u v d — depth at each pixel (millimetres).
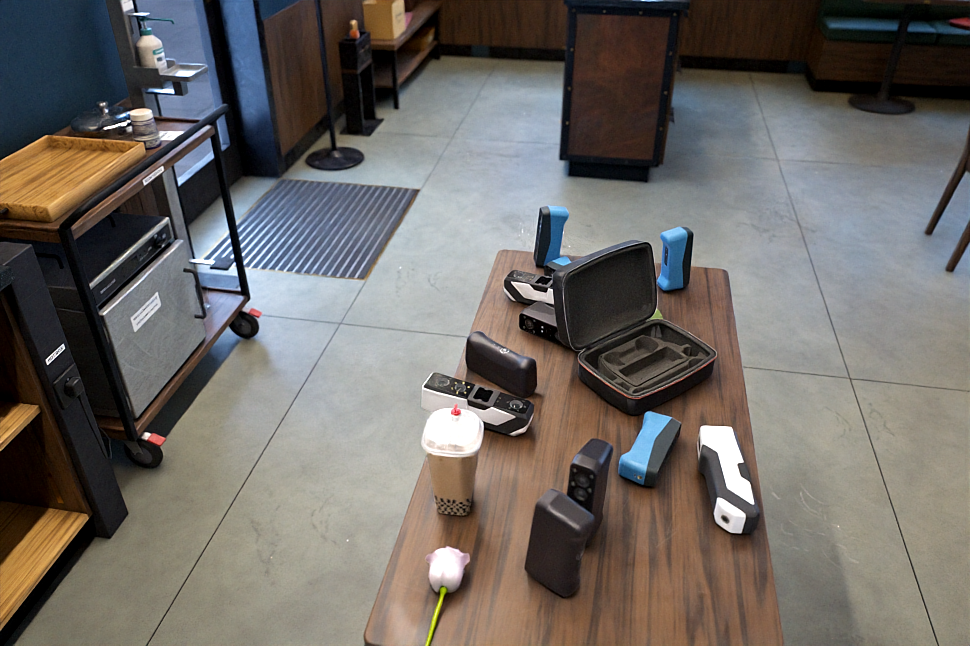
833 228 3831
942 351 2981
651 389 1521
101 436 2361
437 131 4946
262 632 1980
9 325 1803
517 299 1870
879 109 5231
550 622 1150
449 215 3953
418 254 3616
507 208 4019
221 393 2774
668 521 1310
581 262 1591
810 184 4266
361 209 4011
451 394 1482
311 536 2237
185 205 3798
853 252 3629
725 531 1293
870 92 5542
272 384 2816
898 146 4728
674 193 4170
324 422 2645
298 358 2947
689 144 4758
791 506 2330
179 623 2002
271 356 2957
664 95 3988
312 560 2167
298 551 2193
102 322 2175
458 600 1182
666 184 4267
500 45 6255
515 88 5674
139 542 2220
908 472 2447
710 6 5814
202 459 2498
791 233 3787
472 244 3696
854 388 2795
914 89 5478
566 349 1719
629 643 1122
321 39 4171
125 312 2256
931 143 4769
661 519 1314
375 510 2318
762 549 1262
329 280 3422
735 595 1189
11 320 1800
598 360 1647
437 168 4453
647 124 4091
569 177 4346
